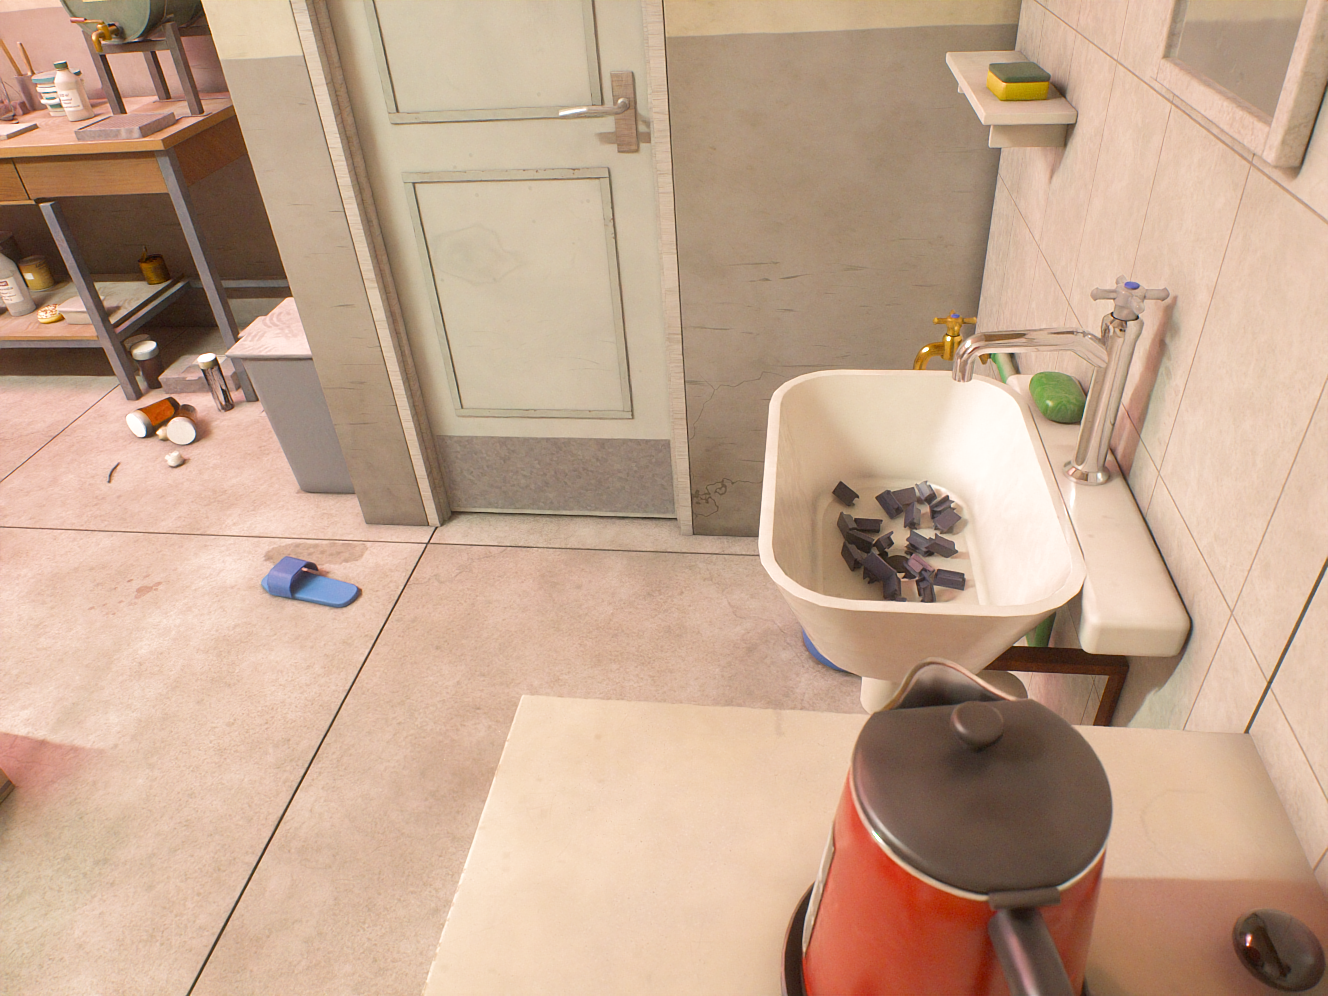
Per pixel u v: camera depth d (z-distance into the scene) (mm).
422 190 1913
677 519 2310
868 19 1566
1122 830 633
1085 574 850
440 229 1960
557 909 612
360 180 1886
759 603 2082
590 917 606
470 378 2175
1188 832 628
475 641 2036
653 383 2120
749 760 702
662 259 1906
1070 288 1200
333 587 2191
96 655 2068
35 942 1505
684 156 1746
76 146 2522
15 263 3266
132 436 2877
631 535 2313
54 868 1620
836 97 1649
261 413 2939
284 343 2295
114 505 2564
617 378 2124
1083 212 1150
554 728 739
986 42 1563
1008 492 1056
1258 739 679
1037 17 1397
